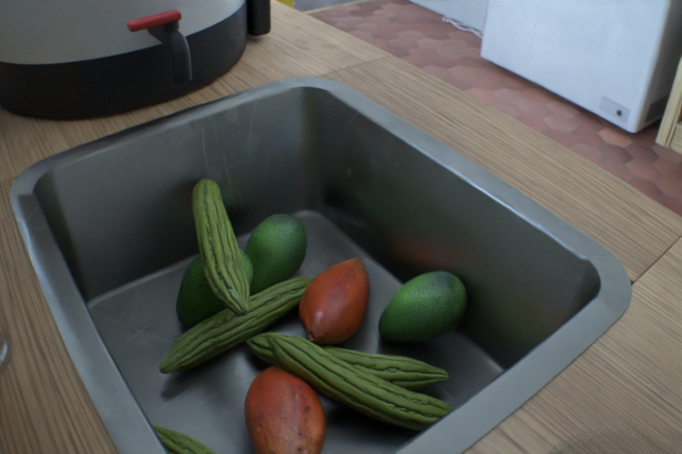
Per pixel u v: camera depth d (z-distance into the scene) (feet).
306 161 2.327
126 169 1.844
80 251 1.877
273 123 2.145
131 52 1.823
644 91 7.449
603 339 1.215
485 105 2.076
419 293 1.782
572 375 1.137
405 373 1.712
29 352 1.116
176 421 1.647
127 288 2.075
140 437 0.982
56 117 1.896
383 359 1.746
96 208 1.839
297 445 1.416
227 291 1.617
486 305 1.813
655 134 8.170
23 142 1.795
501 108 8.471
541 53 8.656
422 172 1.837
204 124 1.955
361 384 1.616
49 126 1.881
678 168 7.422
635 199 1.650
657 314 1.273
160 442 0.986
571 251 1.458
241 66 2.273
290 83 2.144
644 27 7.035
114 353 1.834
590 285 1.422
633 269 1.401
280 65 2.286
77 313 1.213
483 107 2.063
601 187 1.692
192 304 1.857
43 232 1.425
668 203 6.732
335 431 1.656
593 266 1.405
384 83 2.181
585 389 1.107
